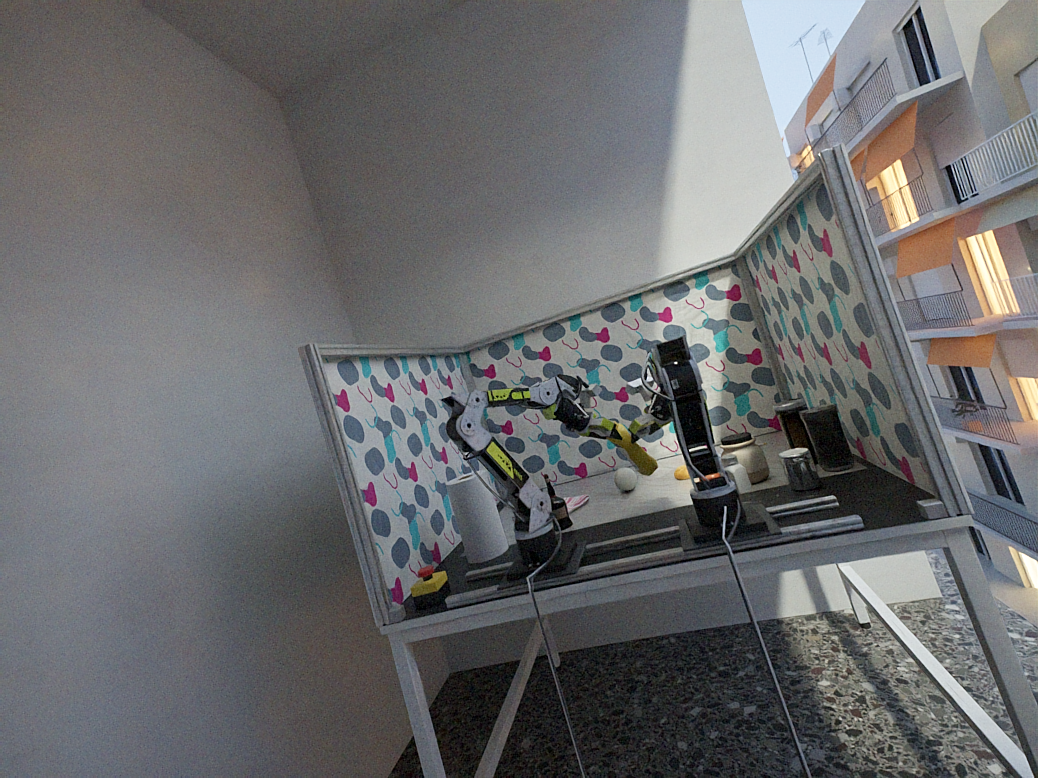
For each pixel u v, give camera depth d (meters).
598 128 2.289
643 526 1.408
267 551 1.735
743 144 2.156
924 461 1.021
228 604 1.558
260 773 1.519
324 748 1.741
